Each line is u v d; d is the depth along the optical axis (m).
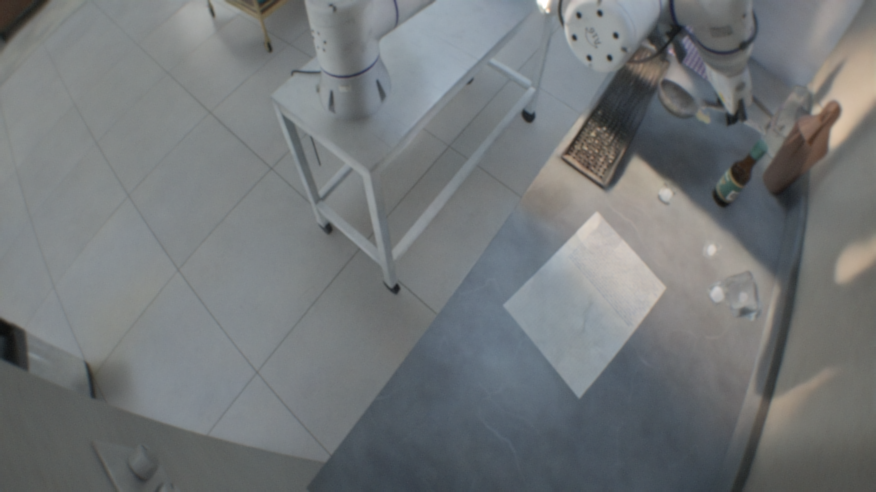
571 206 0.680
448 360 0.578
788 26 0.782
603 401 0.547
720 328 0.584
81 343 1.473
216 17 2.394
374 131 1.005
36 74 2.382
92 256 1.655
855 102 0.538
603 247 0.647
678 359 0.567
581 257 0.641
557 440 0.528
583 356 0.575
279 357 1.469
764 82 0.849
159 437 0.366
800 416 0.396
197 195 1.778
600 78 2.065
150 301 1.559
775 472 0.389
